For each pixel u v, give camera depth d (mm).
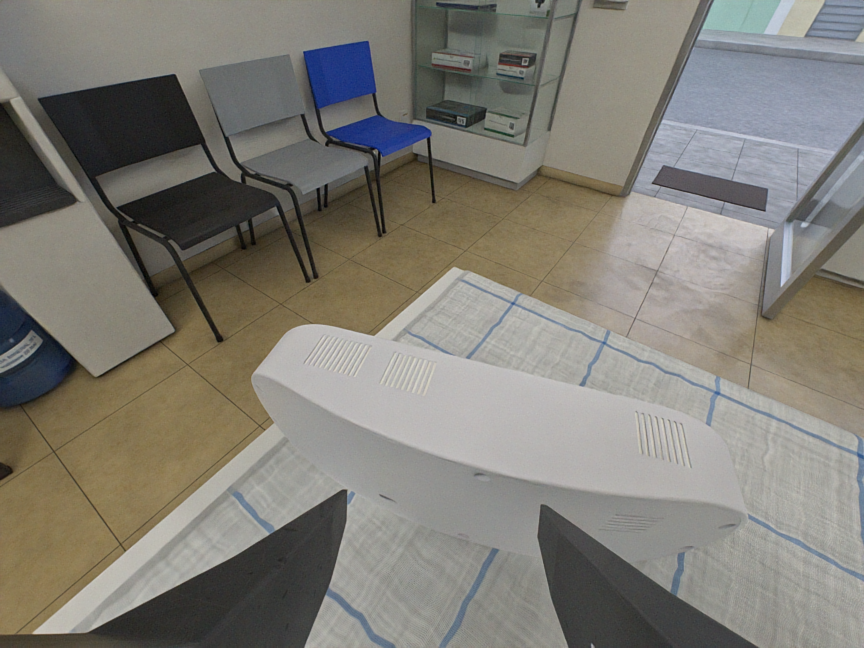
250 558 69
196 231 1293
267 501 177
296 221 2224
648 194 2558
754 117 4351
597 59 2181
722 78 5786
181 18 1410
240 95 1638
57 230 1104
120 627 51
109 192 1460
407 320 268
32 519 1043
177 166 1613
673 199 2511
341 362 142
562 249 2057
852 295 1811
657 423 126
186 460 1171
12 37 1112
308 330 156
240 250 1999
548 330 260
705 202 2487
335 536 94
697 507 111
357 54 2033
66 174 1067
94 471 1142
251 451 196
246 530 168
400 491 149
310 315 1649
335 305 1699
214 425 1259
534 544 150
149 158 1451
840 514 177
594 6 2046
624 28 2036
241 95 1641
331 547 91
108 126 1325
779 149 3218
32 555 982
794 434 205
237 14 1551
